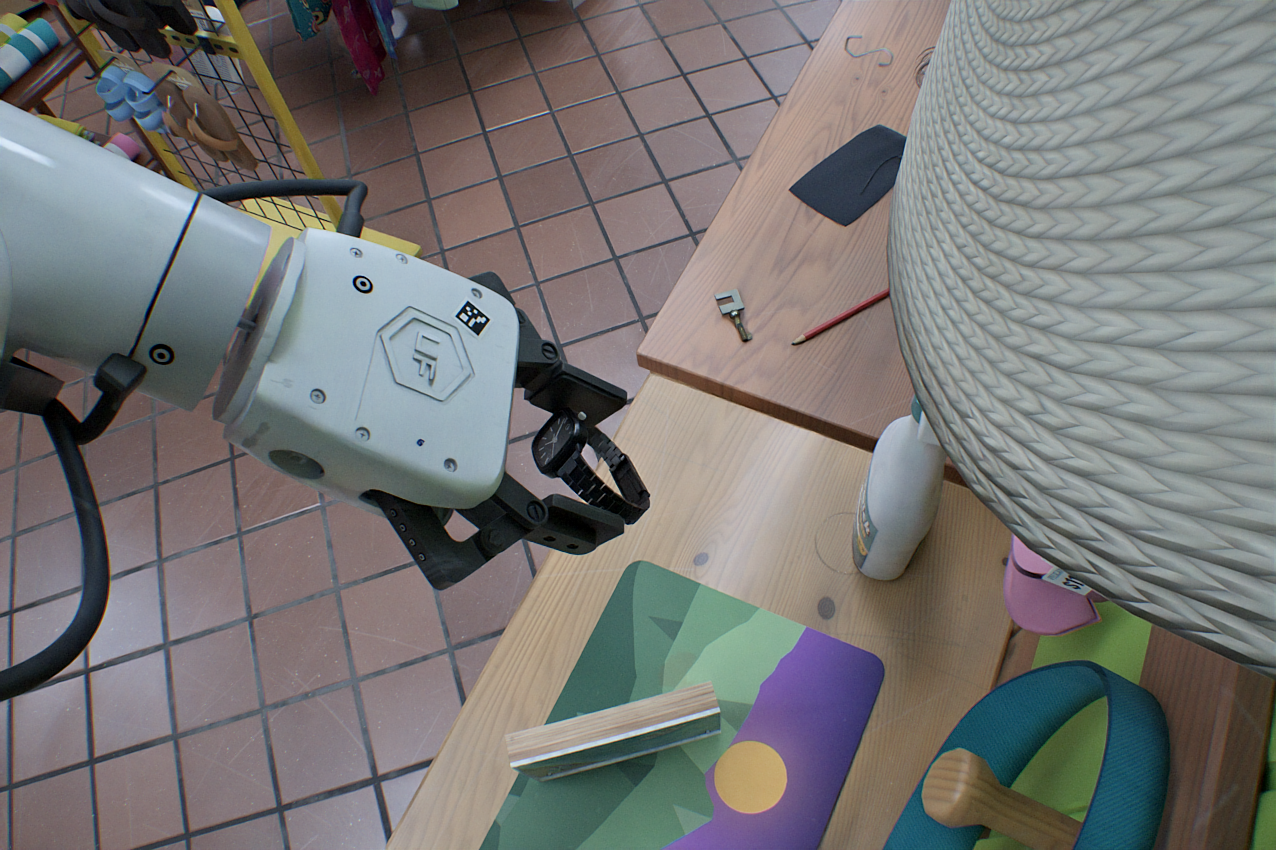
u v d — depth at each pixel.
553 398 0.398
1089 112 0.102
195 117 1.437
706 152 2.257
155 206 0.253
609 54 2.508
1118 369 0.092
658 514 0.757
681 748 0.649
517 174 2.261
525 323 0.389
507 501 0.333
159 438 1.902
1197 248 0.079
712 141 2.278
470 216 2.192
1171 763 0.257
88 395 1.986
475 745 0.661
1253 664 0.069
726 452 0.784
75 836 1.435
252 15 2.814
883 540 0.635
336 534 1.748
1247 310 0.073
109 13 1.178
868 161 1.015
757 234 0.969
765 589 0.715
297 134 1.593
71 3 1.189
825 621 0.697
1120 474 0.091
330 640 1.629
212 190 0.326
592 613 0.714
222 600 1.683
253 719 1.550
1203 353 0.078
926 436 0.516
